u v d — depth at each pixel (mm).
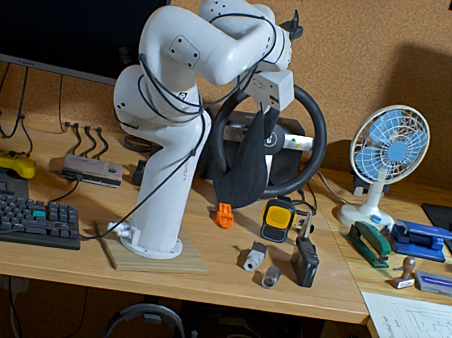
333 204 2801
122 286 2226
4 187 2421
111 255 2275
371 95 2955
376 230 2576
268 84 2441
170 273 2284
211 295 2262
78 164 2583
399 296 2434
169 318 2311
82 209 2450
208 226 2522
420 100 2979
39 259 2210
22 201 2337
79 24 2465
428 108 2992
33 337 3119
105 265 2251
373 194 2700
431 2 2871
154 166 2250
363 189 2938
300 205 2748
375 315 2327
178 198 2273
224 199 2616
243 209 2648
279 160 2768
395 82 2948
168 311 2304
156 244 2303
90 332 3136
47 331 3117
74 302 3090
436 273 2582
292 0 2819
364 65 2917
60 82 2826
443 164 3067
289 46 2284
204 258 2378
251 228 2565
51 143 2729
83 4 2448
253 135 2566
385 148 2665
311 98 2667
